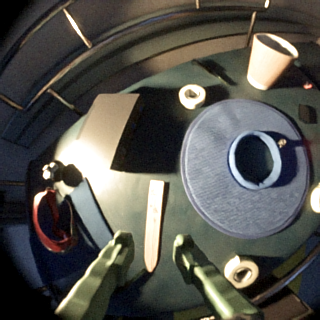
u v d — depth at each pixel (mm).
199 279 52
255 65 209
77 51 219
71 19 113
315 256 113
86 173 221
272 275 188
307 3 253
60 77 194
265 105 232
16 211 459
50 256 140
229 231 160
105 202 196
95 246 161
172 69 303
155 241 166
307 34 495
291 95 243
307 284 414
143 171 212
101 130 203
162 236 170
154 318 468
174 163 213
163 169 211
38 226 112
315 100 234
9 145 234
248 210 167
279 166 172
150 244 164
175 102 259
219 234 164
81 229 174
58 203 198
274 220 154
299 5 275
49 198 179
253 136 207
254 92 252
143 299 120
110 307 105
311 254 122
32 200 203
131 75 419
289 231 146
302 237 136
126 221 182
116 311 102
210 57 311
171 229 174
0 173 242
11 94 150
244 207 170
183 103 242
